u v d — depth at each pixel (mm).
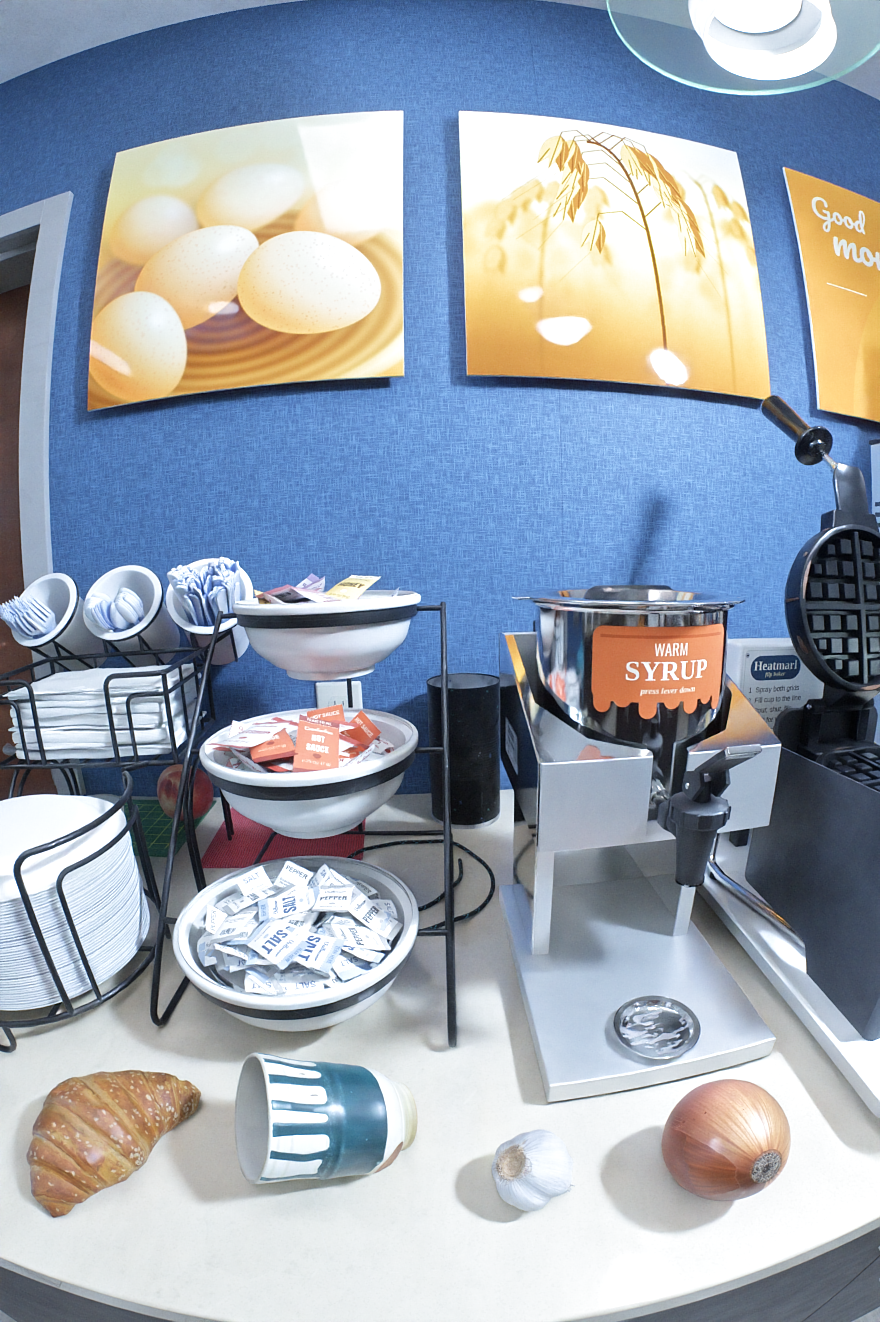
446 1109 317
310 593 527
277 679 822
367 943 375
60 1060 315
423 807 818
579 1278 189
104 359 678
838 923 364
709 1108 236
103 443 729
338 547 789
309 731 456
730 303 719
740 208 681
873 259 703
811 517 824
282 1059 271
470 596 816
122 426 726
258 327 690
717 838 589
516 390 759
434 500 785
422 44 607
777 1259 173
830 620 491
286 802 408
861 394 758
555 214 678
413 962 479
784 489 812
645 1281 180
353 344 706
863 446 803
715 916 516
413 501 783
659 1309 171
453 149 666
